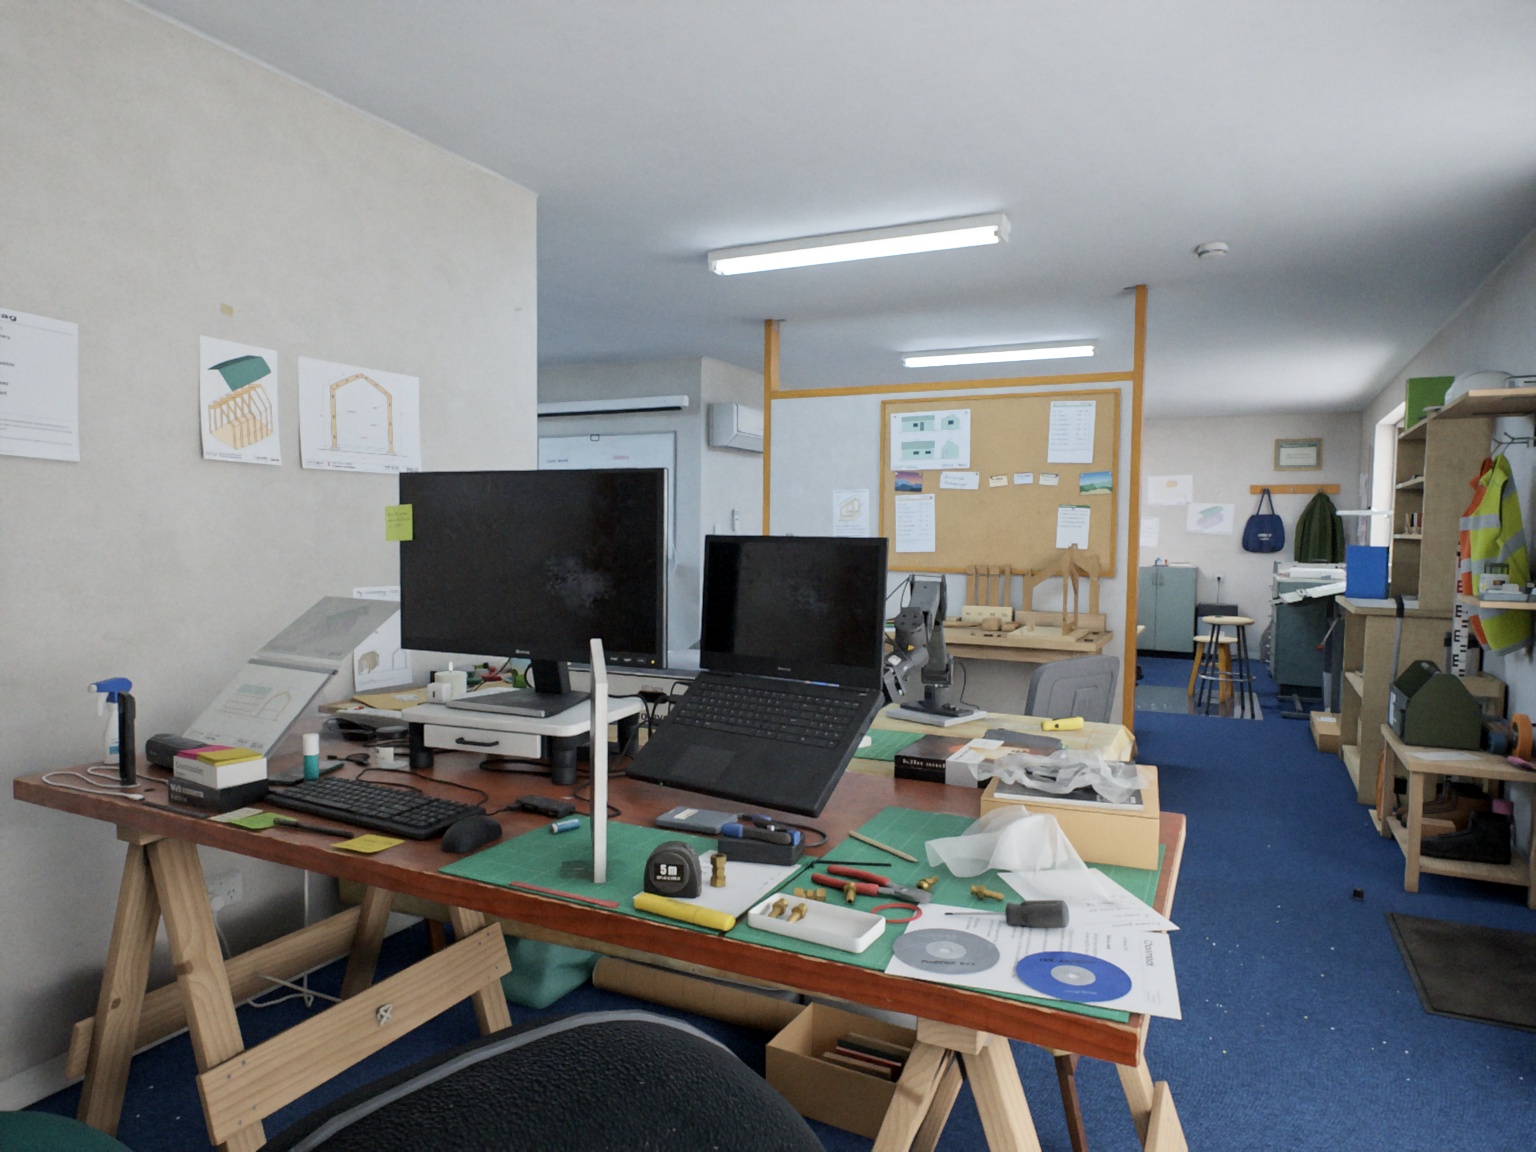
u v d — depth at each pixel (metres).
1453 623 3.892
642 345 6.214
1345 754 5.102
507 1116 0.359
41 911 2.056
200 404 2.330
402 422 2.894
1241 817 4.208
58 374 2.049
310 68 2.465
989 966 1.058
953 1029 1.054
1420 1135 1.985
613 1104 0.379
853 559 1.739
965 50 2.340
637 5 2.153
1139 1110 1.593
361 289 2.746
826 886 1.299
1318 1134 1.987
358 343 2.743
